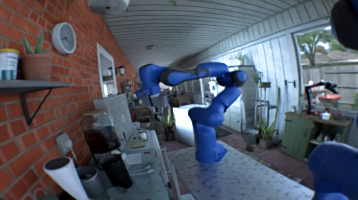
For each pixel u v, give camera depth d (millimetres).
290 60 1742
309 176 1018
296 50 1604
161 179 583
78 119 790
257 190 431
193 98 6575
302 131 1358
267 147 1917
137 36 2533
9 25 203
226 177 567
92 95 1123
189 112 798
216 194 456
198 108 761
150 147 1010
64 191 382
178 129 2625
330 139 1125
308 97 1358
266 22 1850
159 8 1519
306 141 1291
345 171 113
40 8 339
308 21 1163
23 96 333
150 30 2303
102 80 1509
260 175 529
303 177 1044
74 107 766
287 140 1592
